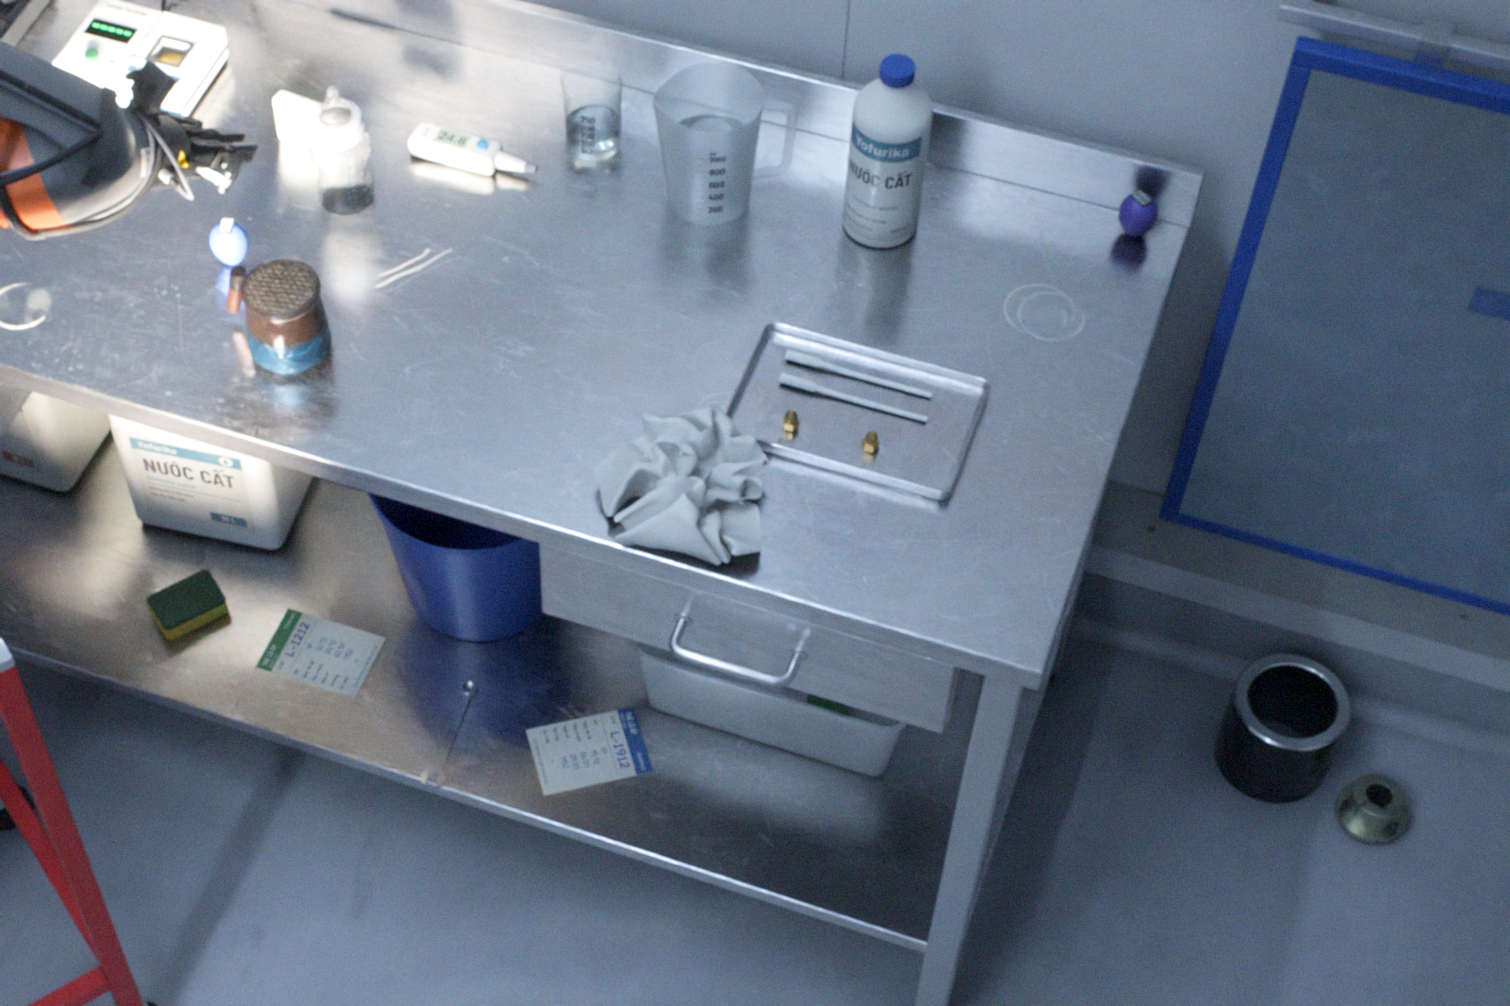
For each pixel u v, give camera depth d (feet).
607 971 10.553
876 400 8.559
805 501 8.309
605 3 9.613
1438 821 10.945
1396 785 10.849
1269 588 10.890
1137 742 11.211
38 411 10.691
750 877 9.976
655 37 9.315
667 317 8.816
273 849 10.932
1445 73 8.073
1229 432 9.847
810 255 8.990
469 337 8.771
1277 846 10.879
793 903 9.921
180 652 10.673
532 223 9.104
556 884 10.809
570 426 8.518
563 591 8.561
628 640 10.682
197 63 9.406
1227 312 9.287
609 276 8.939
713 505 8.299
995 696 8.193
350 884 10.822
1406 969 10.512
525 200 9.176
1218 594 11.088
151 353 8.744
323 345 8.631
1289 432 9.716
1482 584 10.036
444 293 8.899
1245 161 9.062
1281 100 8.359
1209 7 8.579
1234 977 10.499
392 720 10.450
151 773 11.177
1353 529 10.052
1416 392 9.273
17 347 8.768
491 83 9.558
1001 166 9.151
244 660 10.644
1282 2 8.161
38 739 8.387
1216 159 9.105
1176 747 11.193
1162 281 8.891
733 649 8.456
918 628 7.991
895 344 8.726
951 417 8.509
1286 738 10.659
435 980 10.537
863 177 8.745
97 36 9.499
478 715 10.460
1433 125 8.216
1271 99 8.795
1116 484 10.724
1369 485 9.798
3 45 7.356
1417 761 11.133
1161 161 8.885
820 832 10.097
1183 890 10.753
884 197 8.779
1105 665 11.466
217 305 8.878
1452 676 10.933
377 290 8.912
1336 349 9.244
